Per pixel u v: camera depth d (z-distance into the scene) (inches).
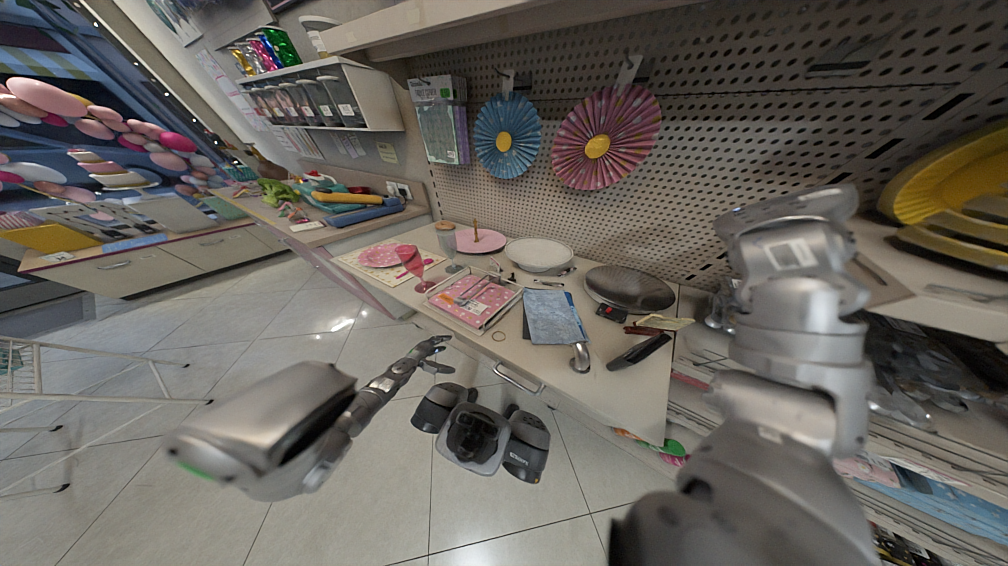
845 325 5.28
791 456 4.80
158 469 31.02
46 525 26.58
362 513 27.83
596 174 17.08
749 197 16.25
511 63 17.82
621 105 13.34
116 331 51.09
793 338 5.81
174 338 49.71
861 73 9.71
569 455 33.11
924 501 15.54
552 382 13.47
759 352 6.40
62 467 31.03
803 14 9.43
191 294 62.42
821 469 4.61
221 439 4.10
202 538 25.95
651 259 21.91
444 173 28.41
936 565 20.89
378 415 37.24
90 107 47.59
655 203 17.95
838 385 5.31
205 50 40.63
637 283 20.00
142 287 59.19
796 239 5.64
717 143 13.60
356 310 58.14
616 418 11.86
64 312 55.61
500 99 16.61
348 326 53.50
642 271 21.71
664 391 13.12
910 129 10.05
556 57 14.56
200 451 3.98
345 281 42.49
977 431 11.62
